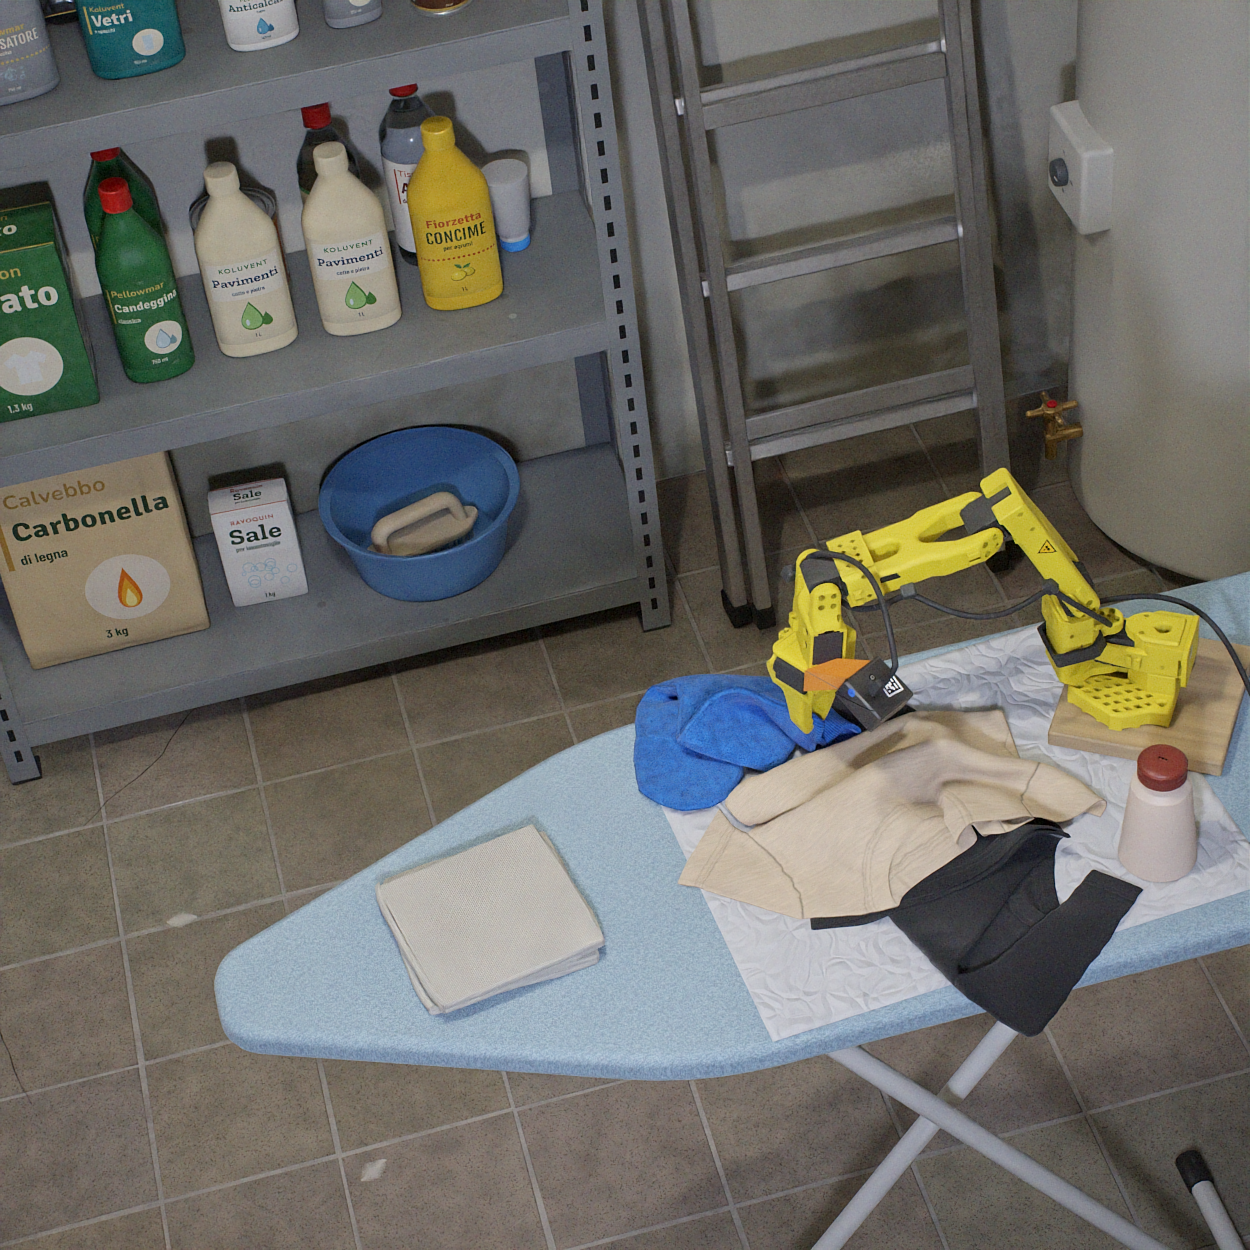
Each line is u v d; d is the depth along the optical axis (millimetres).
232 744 3651
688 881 2220
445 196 3309
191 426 3327
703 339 3496
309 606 3686
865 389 3558
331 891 2256
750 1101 3145
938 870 2184
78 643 3630
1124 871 2187
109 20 3026
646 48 3335
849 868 2192
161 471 3482
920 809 2214
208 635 3663
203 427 3333
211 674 3607
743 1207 3041
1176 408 3437
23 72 3040
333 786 3576
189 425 3326
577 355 3398
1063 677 2277
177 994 3345
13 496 3454
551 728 3615
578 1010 2138
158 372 3361
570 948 2155
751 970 2149
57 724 3586
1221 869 2178
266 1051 2164
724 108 3333
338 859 3481
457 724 3638
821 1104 3132
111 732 3690
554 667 3699
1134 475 3559
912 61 3357
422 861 2268
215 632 3666
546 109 3505
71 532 3507
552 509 3783
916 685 2361
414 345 3379
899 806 2205
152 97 3046
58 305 3248
